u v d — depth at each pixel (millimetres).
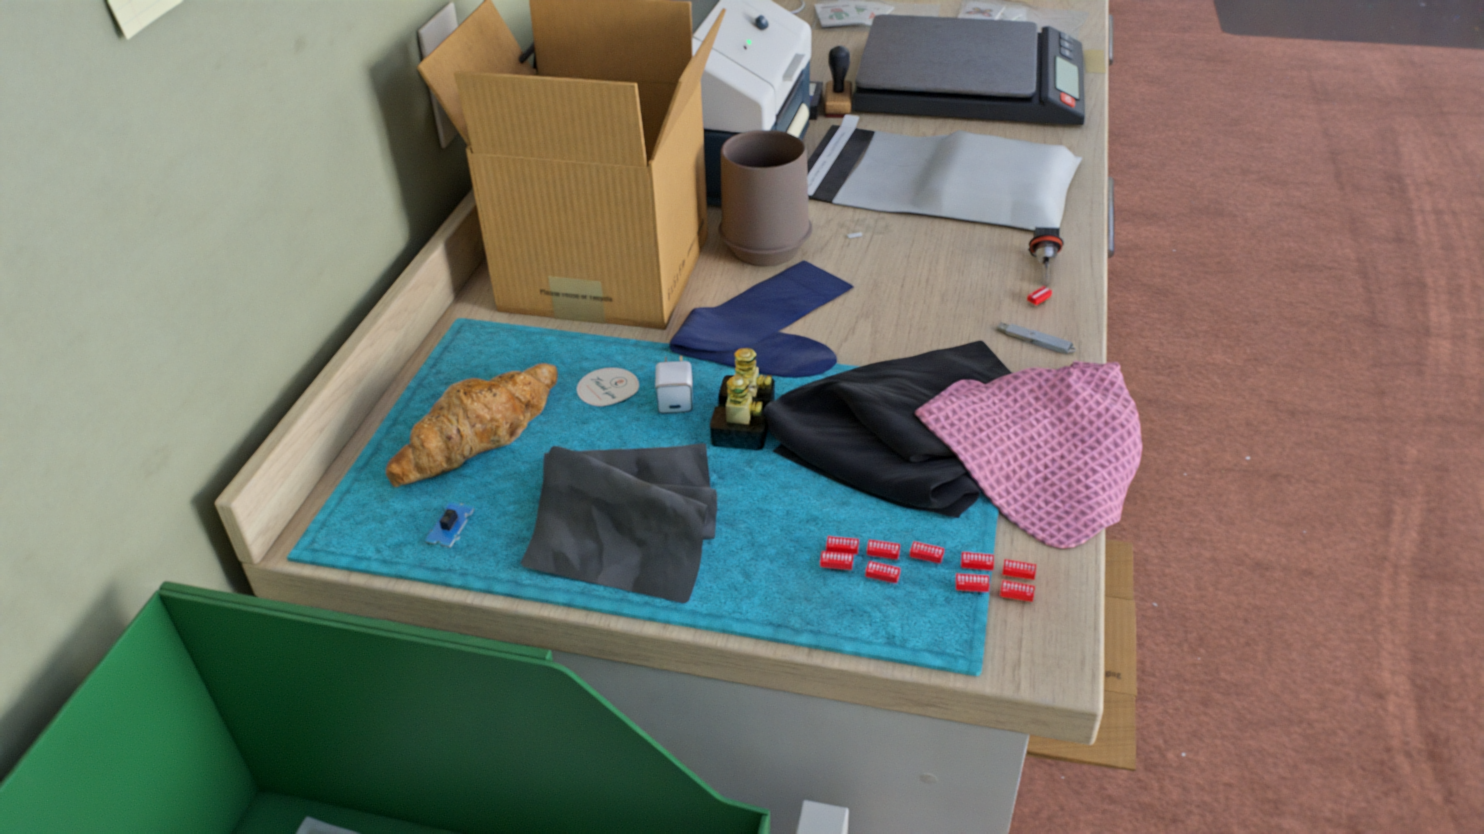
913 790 834
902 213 1191
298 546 852
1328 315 2574
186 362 795
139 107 721
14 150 634
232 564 874
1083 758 968
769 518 858
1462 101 3344
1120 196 2991
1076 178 1235
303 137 892
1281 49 3649
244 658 756
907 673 754
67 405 695
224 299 826
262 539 845
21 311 653
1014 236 1151
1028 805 1689
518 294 1060
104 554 741
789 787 868
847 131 1321
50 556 697
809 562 825
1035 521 850
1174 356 2479
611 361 1010
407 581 829
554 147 953
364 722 771
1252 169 3077
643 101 1086
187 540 820
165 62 738
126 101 710
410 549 846
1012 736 769
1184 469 2214
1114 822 1664
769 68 1159
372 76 976
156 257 753
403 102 1031
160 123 741
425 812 830
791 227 1093
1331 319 2562
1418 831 1636
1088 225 1163
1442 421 2294
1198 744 1756
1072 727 743
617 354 1017
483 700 720
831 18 1568
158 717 747
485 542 850
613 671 829
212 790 814
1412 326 2534
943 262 1120
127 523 758
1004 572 809
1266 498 2148
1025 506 862
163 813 764
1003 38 1420
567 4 1044
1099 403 917
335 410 919
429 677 718
